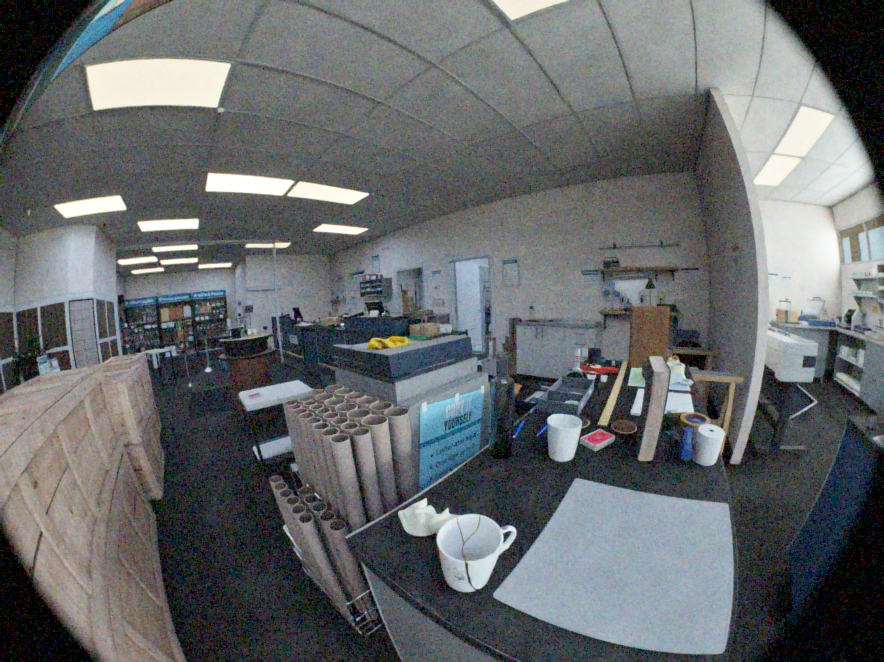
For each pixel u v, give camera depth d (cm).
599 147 237.4
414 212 512.2
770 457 94.5
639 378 110.5
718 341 206.9
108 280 279.5
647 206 286.4
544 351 384.0
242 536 115.3
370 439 72.7
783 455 85.0
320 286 870.5
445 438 116.9
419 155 285.1
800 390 91.3
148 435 142.9
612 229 329.3
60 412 34.2
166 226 327.8
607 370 123.3
